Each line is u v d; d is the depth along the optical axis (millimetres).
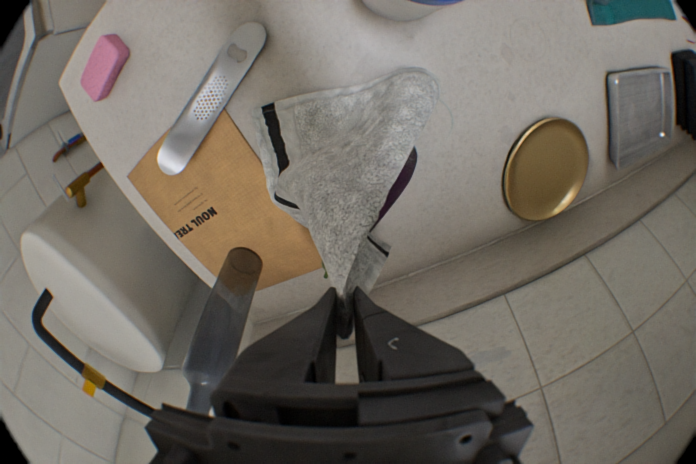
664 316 147
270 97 262
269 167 305
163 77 228
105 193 367
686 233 164
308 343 67
